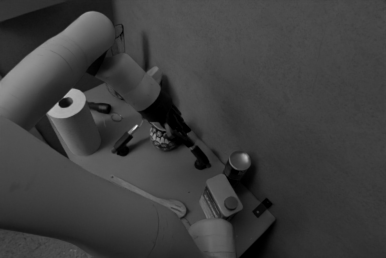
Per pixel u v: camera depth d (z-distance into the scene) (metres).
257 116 0.619
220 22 0.557
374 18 0.304
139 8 0.826
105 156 0.847
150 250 0.251
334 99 0.421
